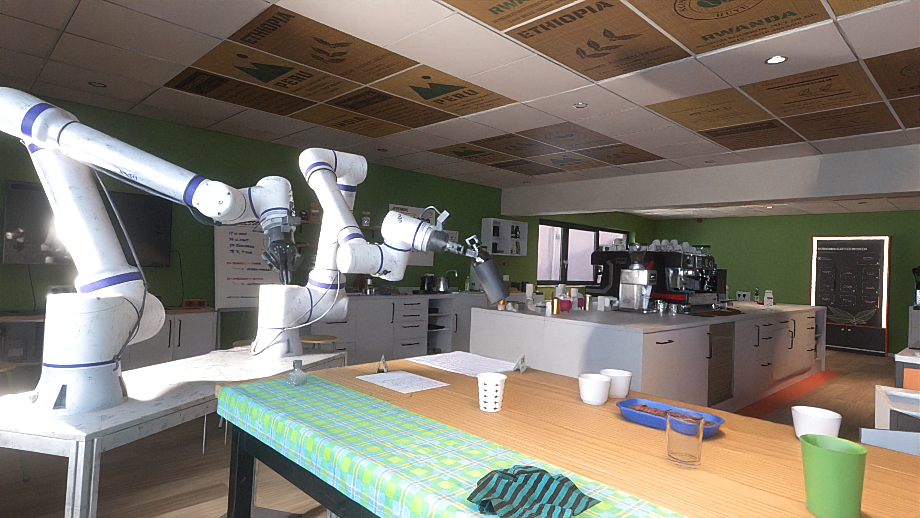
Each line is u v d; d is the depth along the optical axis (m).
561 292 5.170
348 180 2.121
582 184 7.032
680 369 3.980
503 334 4.422
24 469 2.927
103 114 4.471
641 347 3.532
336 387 1.390
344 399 1.275
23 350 3.931
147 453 3.359
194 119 4.680
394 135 4.927
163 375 1.705
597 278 10.410
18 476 2.997
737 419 1.252
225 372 1.774
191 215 4.956
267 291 2.081
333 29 2.744
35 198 4.105
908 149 4.677
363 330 5.630
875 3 2.328
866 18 2.439
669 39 2.713
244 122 4.698
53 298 1.301
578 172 6.453
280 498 2.787
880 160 4.806
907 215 8.933
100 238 1.516
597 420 1.187
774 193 5.390
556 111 3.970
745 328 5.008
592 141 4.905
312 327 5.204
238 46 3.029
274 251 1.514
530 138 4.869
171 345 4.456
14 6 2.678
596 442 1.037
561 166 6.165
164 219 4.717
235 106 4.208
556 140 4.916
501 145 5.204
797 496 0.834
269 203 1.550
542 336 4.127
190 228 4.952
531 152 5.471
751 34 2.636
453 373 1.624
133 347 4.264
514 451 0.965
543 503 0.743
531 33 2.693
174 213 4.855
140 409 1.334
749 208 9.371
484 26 2.624
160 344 4.398
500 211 8.076
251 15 2.612
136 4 2.569
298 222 1.499
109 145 1.396
